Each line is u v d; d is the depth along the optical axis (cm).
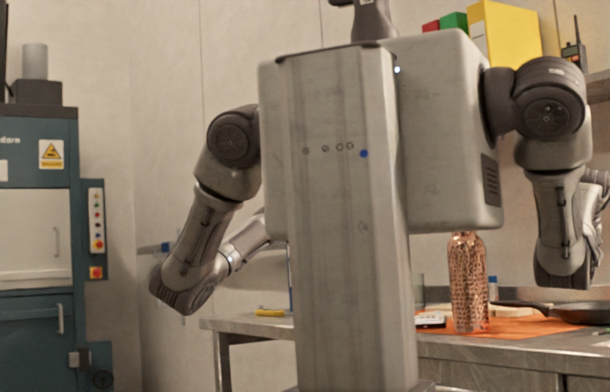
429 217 89.1
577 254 107.9
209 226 117.7
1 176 381.6
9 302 376.9
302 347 83.5
